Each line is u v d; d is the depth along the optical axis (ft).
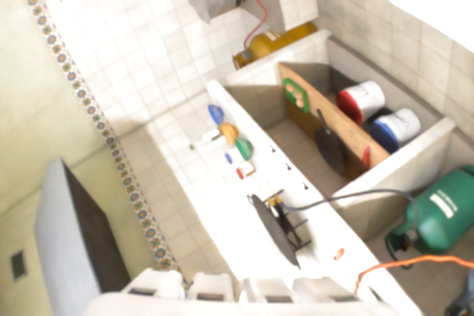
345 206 5.310
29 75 7.291
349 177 7.386
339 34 7.622
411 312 4.021
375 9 6.097
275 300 0.365
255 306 0.303
